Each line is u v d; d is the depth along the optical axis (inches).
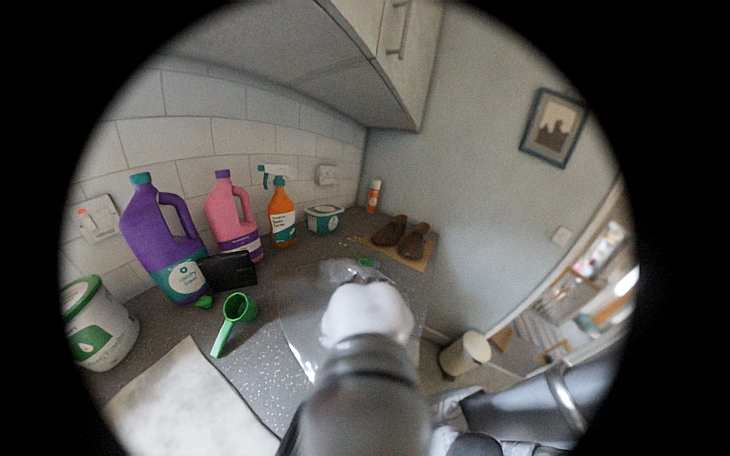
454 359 33.08
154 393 3.84
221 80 6.54
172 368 5.31
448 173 24.03
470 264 29.47
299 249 18.20
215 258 9.29
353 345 2.92
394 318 3.89
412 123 19.09
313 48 5.64
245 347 7.97
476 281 30.05
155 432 2.54
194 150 8.50
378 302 4.25
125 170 4.59
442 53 11.86
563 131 8.03
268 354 8.00
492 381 32.33
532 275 21.04
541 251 18.41
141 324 6.35
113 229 5.03
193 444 3.03
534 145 12.23
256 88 9.25
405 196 31.57
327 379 2.63
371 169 32.66
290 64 7.33
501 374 33.75
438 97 17.26
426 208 30.15
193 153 8.57
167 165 7.22
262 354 7.90
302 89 12.04
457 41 9.30
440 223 29.84
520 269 22.47
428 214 30.52
